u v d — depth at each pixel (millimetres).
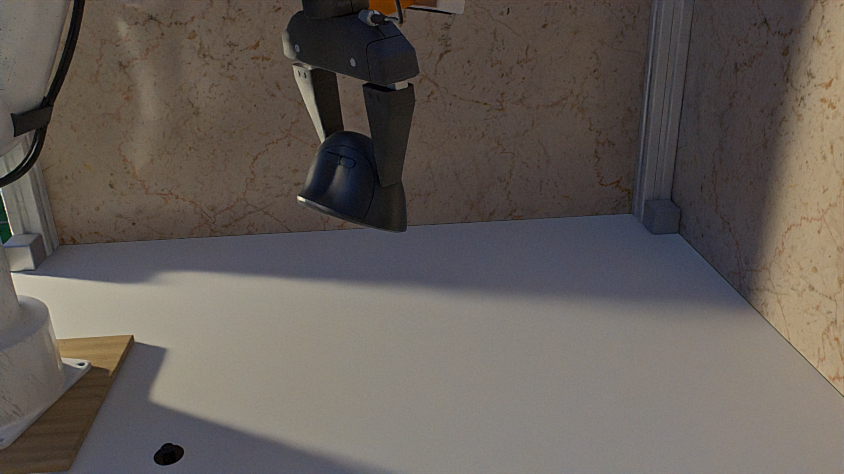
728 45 841
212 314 833
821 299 693
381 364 733
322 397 686
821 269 690
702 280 878
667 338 763
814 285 703
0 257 631
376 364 733
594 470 588
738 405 659
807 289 714
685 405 661
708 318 798
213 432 643
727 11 839
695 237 954
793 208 730
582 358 734
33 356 644
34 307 685
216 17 919
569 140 1021
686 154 967
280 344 772
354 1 522
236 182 1006
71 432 635
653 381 696
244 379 715
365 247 988
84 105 948
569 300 842
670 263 921
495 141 1013
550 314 814
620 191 1058
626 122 1017
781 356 728
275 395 690
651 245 971
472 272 912
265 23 927
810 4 685
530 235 1010
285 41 598
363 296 863
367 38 495
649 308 821
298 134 986
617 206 1067
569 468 591
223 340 782
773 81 753
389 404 673
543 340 766
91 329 809
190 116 965
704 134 913
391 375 715
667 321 794
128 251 995
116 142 970
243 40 932
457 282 889
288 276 915
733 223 853
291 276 915
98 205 1002
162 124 966
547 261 935
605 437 624
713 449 607
